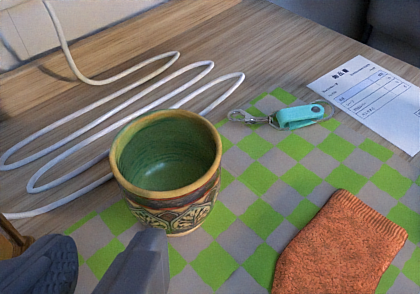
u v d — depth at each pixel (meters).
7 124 0.427
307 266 0.299
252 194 0.356
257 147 0.396
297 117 0.399
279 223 0.334
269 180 0.365
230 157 0.387
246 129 0.415
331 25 0.962
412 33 0.879
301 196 0.352
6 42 0.407
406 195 0.354
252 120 0.404
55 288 0.137
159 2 0.522
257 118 0.405
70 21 0.444
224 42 0.536
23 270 0.120
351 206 0.334
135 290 0.101
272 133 0.411
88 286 0.301
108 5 0.468
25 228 0.337
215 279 0.302
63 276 0.144
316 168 0.377
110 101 0.452
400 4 0.867
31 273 0.119
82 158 0.391
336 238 0.315
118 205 0.350
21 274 0.117
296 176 0.369
